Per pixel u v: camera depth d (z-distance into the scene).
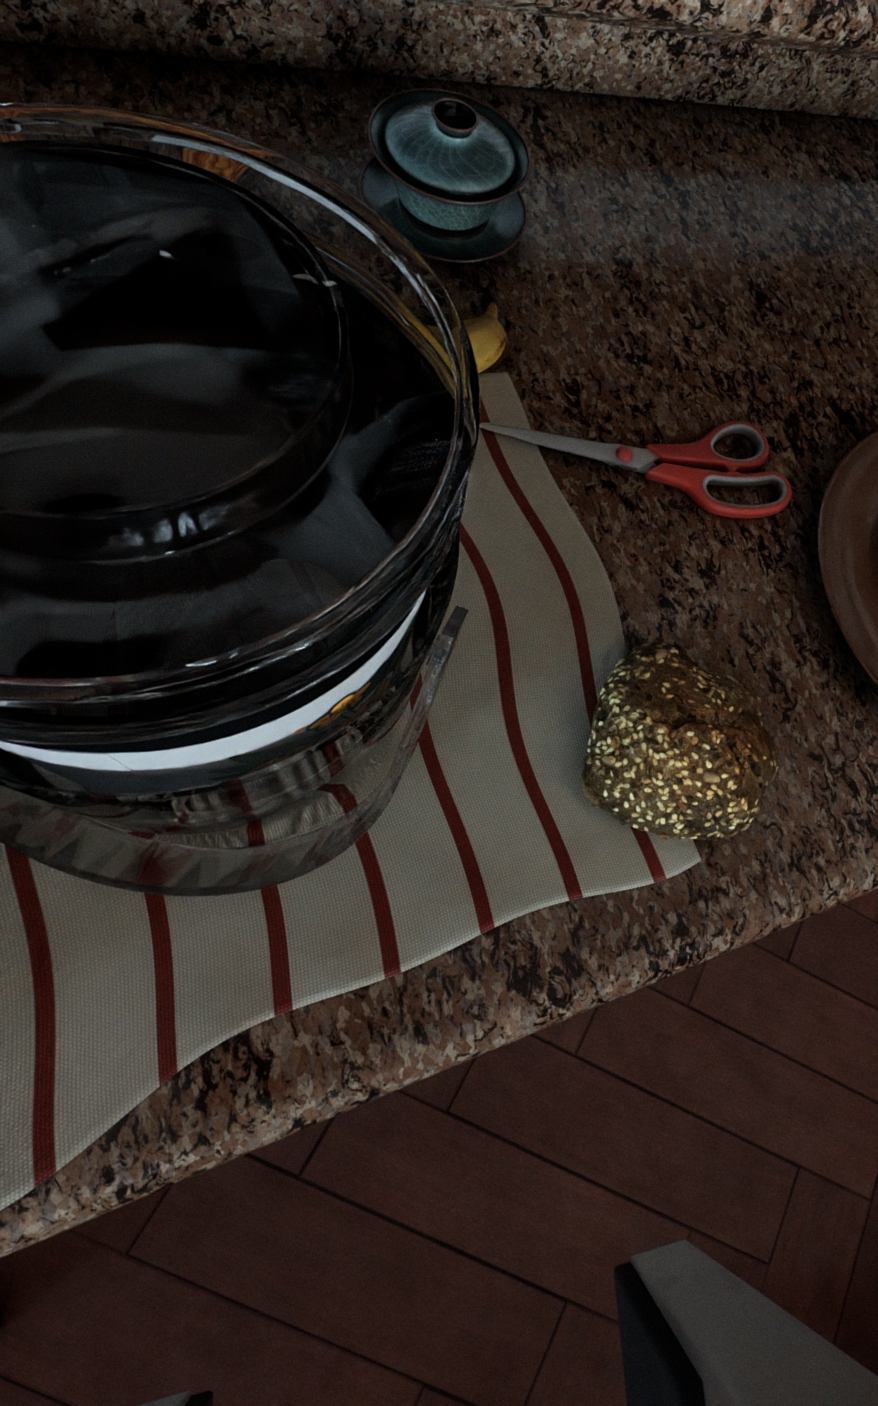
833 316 0.716
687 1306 0.074
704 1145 1.235
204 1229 1.002
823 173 0.790
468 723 0.473
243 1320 0.983
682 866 0.485
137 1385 0.931
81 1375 0.918
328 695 0.255
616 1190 1.172
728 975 1.345
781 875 0.505
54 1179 0.340
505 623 0.504
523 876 0.452
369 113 0.621
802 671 0.567
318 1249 1.032
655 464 0.583
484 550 0.517
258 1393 0.964
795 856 0.513
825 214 0.767
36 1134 0.343
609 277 0.642
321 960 0.402
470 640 0.492
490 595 0.508
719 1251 1.188
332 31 0.596
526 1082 1.184
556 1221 1.133
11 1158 0.337
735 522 0.595
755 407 0.644
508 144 0.570
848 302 0.730
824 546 0.587
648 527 0.567
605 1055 1.235
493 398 0.562
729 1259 1.189
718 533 0.586
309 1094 0.382
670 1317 0.074
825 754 0.548
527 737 0.482
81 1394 0.912
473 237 0.598
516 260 0.616
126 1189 0.351
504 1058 1.186
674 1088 1.251
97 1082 0.356
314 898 0.412
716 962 1.346
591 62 0.688
